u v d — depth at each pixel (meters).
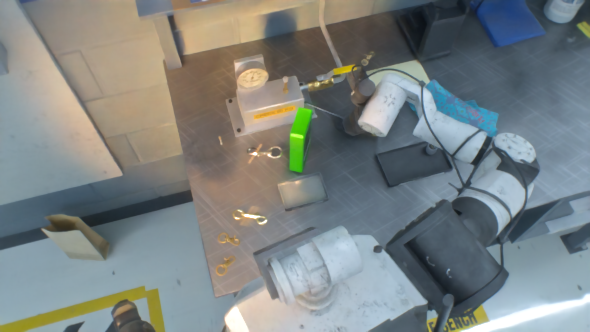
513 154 0.900
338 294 0.702
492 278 0.724
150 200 2.077
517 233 1.632
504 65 1.404
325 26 1.470
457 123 0.986
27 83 1.314
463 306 0.729
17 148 1.525
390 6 1.487
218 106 1.331
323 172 1.239
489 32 1.453
